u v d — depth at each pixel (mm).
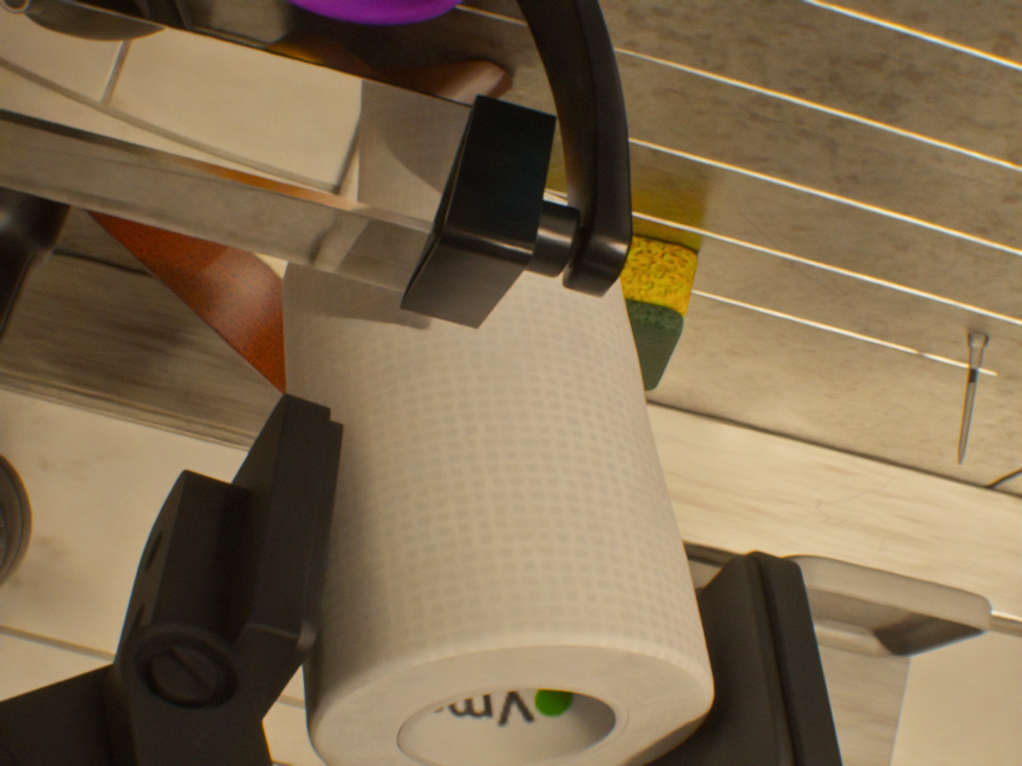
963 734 634
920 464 647
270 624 144
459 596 161
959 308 497
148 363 606
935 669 641
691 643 169
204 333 614
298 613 147
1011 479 642
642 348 508
